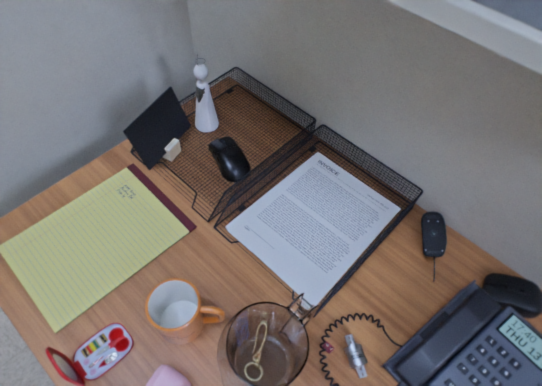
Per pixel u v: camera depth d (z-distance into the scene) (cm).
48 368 62.2
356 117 79.4
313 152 88.8
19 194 94.3
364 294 70.6
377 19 62.9
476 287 66.5
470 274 73.4
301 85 85.2
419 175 76.9
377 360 64.4
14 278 70.2
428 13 27.3
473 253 75.9
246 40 89.1
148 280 70.8
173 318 66.6
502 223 69.8
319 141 90.0
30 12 71.7
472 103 60.2
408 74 65.0
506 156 61.5
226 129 91.9
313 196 81.0
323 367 62.4
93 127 98.4
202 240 75.6
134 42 92.0
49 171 96.7
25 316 66.6
